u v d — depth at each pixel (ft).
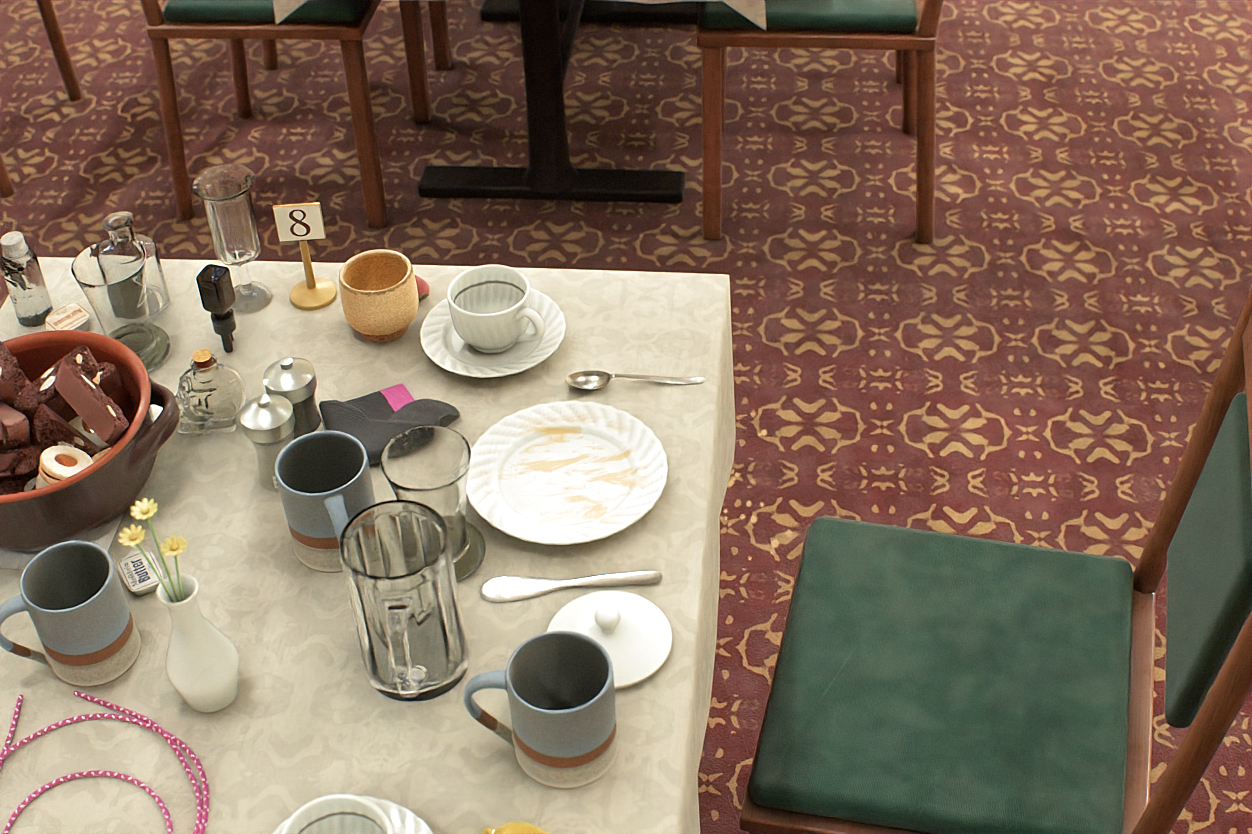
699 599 4.684
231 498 5.034
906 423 8.812
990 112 11.115
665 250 10.031
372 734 4.348
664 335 5.548
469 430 5.229
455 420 5.267
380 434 5.151
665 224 10.232
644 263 9.940
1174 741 7.178
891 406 8.916
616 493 4.963
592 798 4.177
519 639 4.582
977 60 11.646
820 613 5.803
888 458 8.616
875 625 5.751
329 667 4.524
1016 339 9.304
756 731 7.337
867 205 10.322
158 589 4.178
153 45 9.590
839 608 5.817
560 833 4.099
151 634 4.628
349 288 5.400
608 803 4.163
